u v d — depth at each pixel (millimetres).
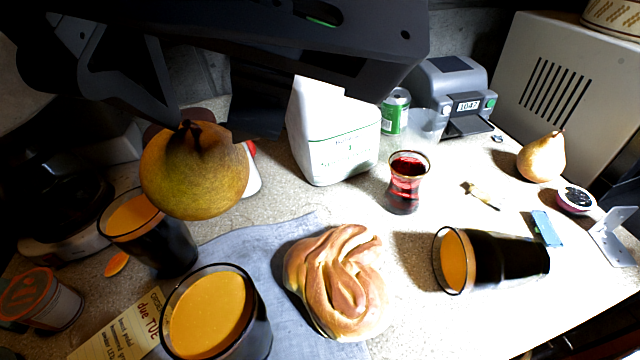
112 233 272
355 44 56
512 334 271
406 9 64
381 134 564
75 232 359
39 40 64
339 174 445
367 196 435
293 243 376
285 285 313
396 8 63
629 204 454
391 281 327
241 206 436
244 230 397
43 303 263
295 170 495
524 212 390
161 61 117
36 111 278
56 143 337
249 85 78
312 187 458
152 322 299
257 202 440
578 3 650
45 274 283
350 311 257
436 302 304
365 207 418
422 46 62
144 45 104
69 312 296
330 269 290
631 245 333
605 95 395
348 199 433
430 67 501
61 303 285
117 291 334
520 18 509
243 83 77
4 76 239
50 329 284
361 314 256
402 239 371
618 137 390
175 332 196
